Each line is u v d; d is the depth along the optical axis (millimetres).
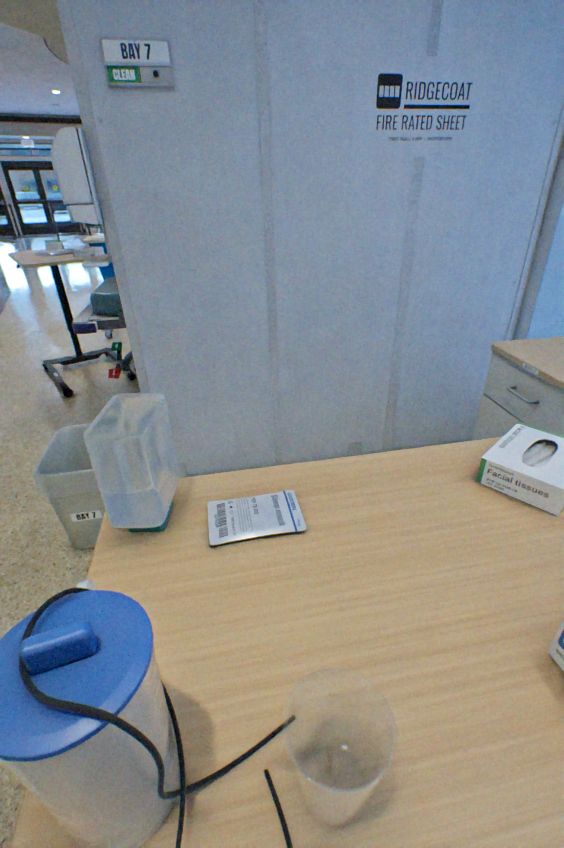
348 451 2175
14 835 306
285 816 311
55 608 272
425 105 1489
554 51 1485
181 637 438
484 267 1827
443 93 1482
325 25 1333
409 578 497
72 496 1536
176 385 1823
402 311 1853
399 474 677
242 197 1522
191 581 500
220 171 1471
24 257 2761
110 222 1480
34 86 9408
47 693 226
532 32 1446
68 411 2749
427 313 1881
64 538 1738
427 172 1598
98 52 1263
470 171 1626
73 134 1304
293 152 1484
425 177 1605
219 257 1606
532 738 352
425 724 362
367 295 1789
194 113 1379
